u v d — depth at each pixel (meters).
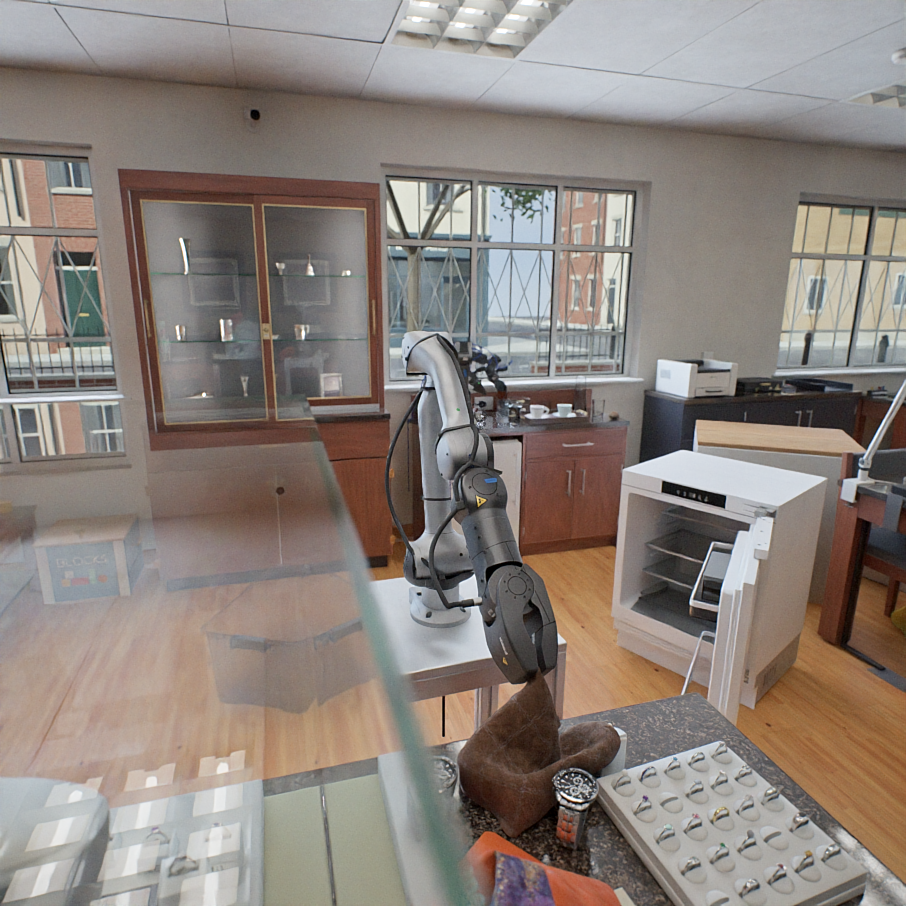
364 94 3.108
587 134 3.566
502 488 0.825
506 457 3.326
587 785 0.652
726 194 3.914
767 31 2.339
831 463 2.885
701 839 0.616
